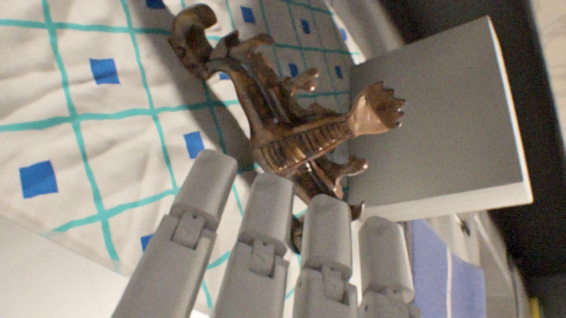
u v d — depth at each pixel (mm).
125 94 169
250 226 106
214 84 215
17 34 136
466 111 275
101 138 155
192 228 99
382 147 307
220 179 115
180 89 195
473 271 462
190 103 198
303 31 313
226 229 199
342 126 182
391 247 121
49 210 133
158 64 187
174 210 105
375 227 127
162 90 186
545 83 544
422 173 276
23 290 122
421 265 349
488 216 822
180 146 187
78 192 143
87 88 155
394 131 307
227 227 200
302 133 191
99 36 164
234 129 221
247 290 88
